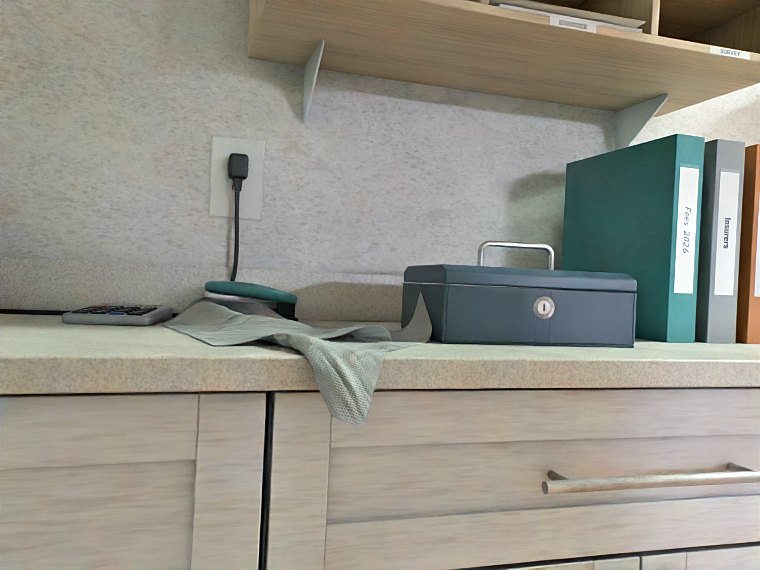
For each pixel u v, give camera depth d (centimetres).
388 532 59.9
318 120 104.9
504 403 63.4
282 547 56.9
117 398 52.5
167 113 97.8
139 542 53.9
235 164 97.8
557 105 118.4
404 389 60.8
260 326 74.1
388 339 68.1
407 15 82.1
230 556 55.5
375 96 107.7
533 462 65.2
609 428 67.1
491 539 63.2
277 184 103.0
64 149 93.6
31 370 49.4
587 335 77.5
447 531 61.7
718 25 109.8
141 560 54.0
